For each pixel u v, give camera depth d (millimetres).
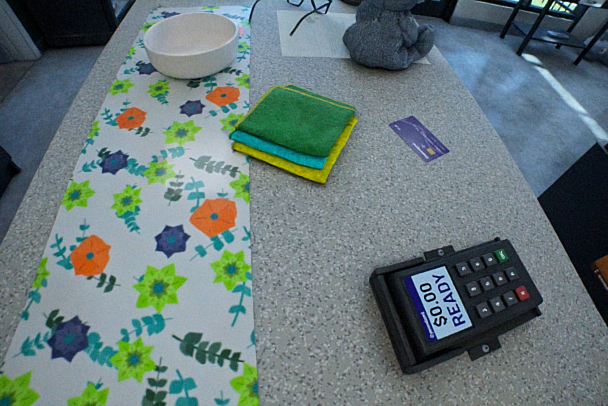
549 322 300
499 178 423
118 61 493
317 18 653
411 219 364
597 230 1225
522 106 2292
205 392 234
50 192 327
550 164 1909
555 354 279
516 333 291
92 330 248
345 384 252
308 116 414
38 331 239
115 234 307
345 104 466
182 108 431
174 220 326
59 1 1834
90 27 2022
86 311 256
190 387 234
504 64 2703
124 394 222
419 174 408
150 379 233
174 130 404
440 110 500
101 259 288
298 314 285
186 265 298
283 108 418
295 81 498
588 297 322
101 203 326
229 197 352
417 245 343
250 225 336
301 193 368
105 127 395
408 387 254
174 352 249
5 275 264
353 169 399
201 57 428
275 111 413
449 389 255
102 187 338
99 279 276
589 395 257
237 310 279
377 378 257
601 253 1205
